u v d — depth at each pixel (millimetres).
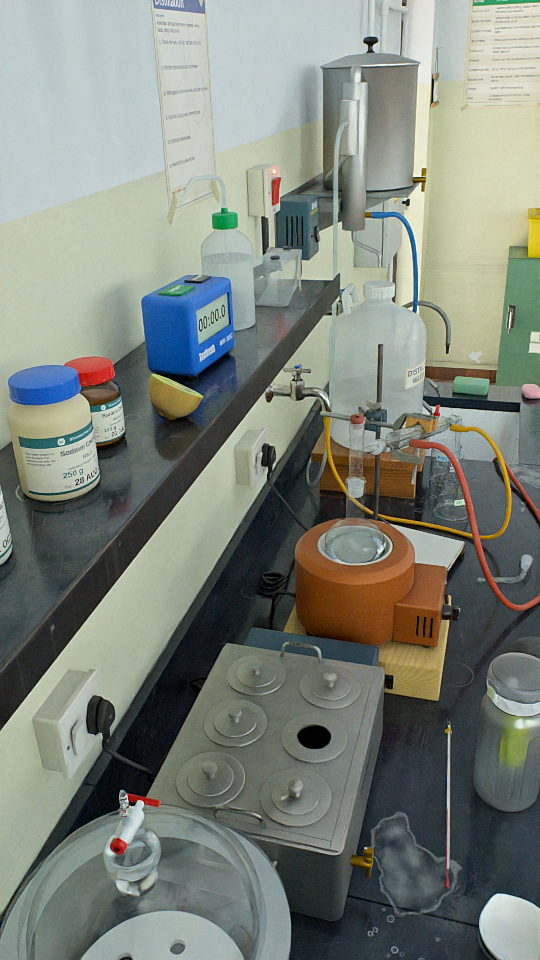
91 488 720
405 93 1739
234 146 1402
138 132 1046
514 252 4503
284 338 1060
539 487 1948
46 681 955
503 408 2445
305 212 1653
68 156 889
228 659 1218
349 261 2516
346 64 1709
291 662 1206
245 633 1492
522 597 1559
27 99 806
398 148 1782
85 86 909
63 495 703
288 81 1681
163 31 1086
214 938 894
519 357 4599
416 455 1541
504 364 4640
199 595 1432
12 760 899
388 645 1344
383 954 949
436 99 4358
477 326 4922
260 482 1774
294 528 1820
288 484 1933
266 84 1541
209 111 1273
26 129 809
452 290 4867
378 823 1111
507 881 1027
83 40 896
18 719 903
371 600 1281
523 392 2459
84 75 905
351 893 1020
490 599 1557
